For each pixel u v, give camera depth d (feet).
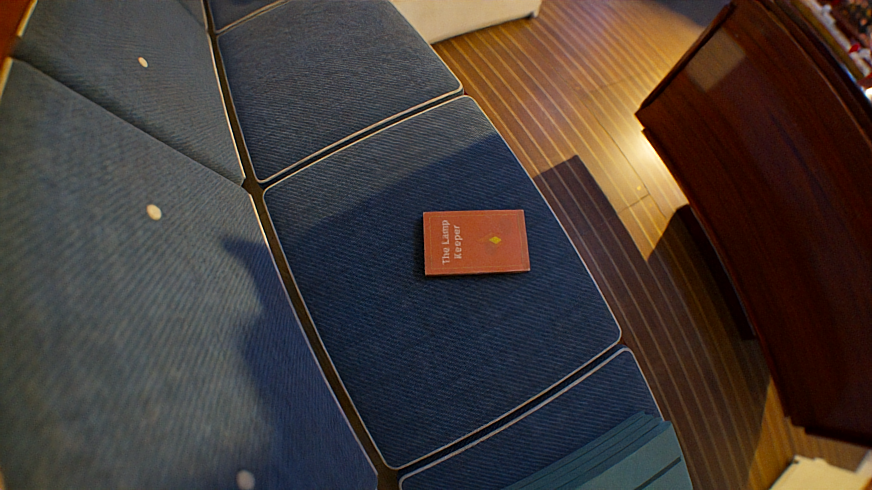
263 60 2.215
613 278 3.258
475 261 1.726
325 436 1.282
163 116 1.220
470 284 1.778
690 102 2.425
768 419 2.742
